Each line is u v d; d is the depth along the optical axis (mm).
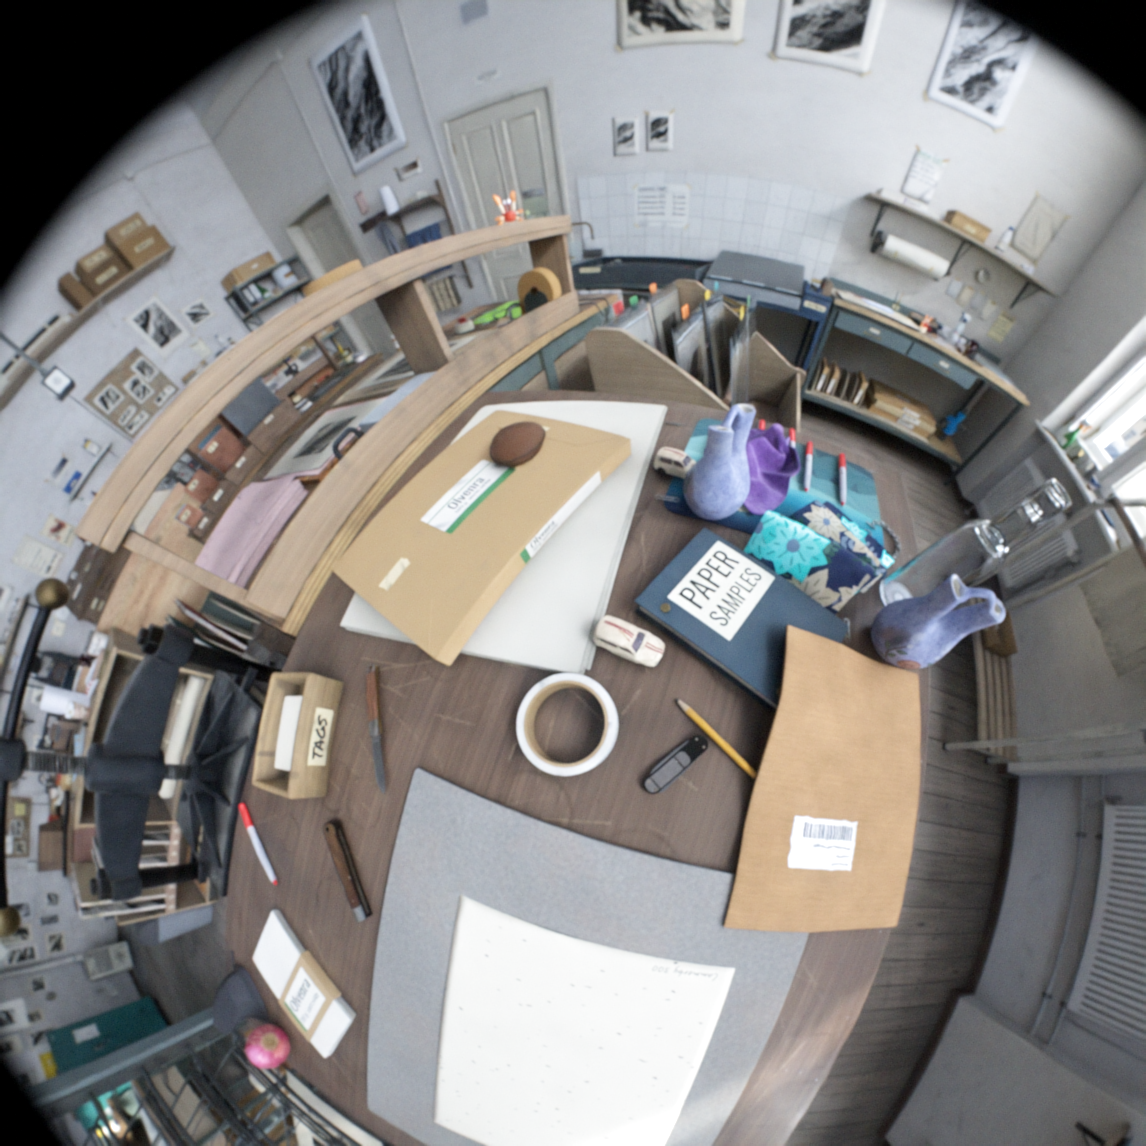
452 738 268
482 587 277
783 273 1013
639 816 250
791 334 1550
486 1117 136
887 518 353
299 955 173
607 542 321
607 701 260
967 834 983
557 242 413
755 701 278
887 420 1525
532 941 209
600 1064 170
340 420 467
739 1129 139
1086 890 456
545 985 197
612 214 942
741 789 256
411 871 224
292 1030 139
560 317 583
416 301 270
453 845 234
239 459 674
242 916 183
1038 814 816
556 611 297
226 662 317
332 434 446
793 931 208
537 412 411
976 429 1351
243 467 710
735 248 1058
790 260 1030
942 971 786
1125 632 409
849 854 230
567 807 252
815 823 241
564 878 228
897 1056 659
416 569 287
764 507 342
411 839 233
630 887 227
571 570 311
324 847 228
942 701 1175
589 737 270
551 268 489
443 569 285
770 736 245
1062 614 821
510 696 280
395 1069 146
